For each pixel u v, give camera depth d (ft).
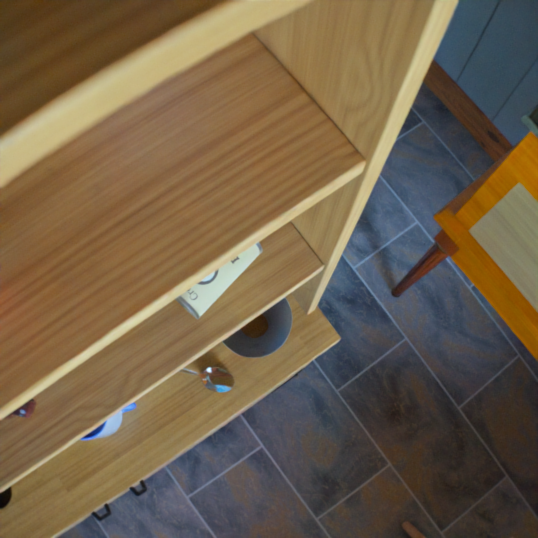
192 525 5.353
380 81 1.013
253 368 3.158
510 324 3.922
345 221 1.681
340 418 5.674
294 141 1.296
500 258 3.481
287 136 1.300
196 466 5.523
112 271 1.206
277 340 3.009
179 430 3.056
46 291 1.192
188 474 5.499
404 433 5.631
